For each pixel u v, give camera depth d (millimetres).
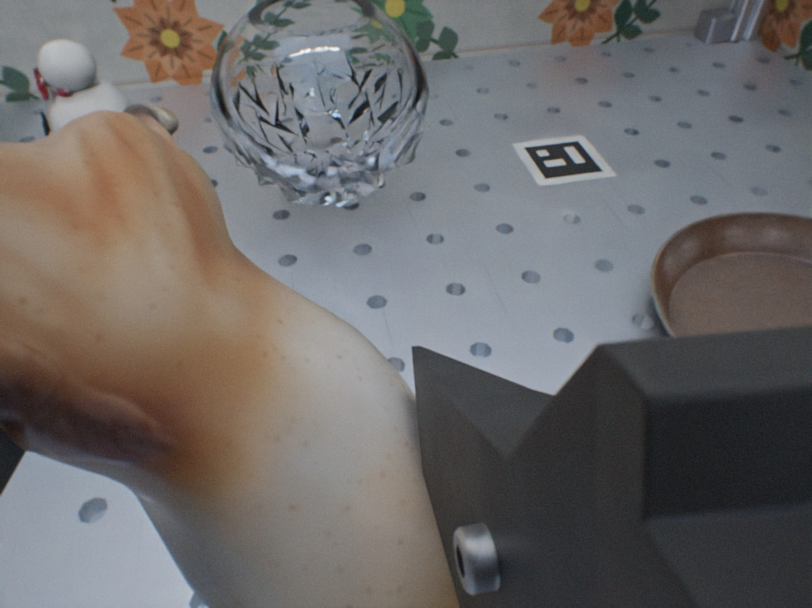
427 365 86
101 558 259
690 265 383
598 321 359
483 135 514
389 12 580
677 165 481
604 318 361
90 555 260
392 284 382
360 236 417
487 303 370
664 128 523
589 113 542
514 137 512
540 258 400
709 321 352
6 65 537
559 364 335
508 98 563
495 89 576
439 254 403
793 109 547
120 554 261
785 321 351
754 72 602
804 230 387
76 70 264
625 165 481
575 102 557
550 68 609
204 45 563
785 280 376
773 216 388
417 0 578
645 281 384
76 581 253
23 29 520
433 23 597
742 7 631
